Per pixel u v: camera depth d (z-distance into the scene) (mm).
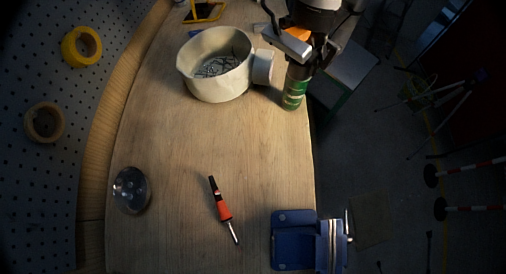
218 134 487
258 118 500
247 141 479
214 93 457
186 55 477
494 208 541
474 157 1286
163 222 413
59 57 228
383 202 1204
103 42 369
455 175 1239
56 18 179
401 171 1293
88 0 251
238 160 463
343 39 593
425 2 1194
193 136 488
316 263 272
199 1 750
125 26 448
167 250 389
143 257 379
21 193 151
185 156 470
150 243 394
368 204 1219
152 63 595
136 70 597
